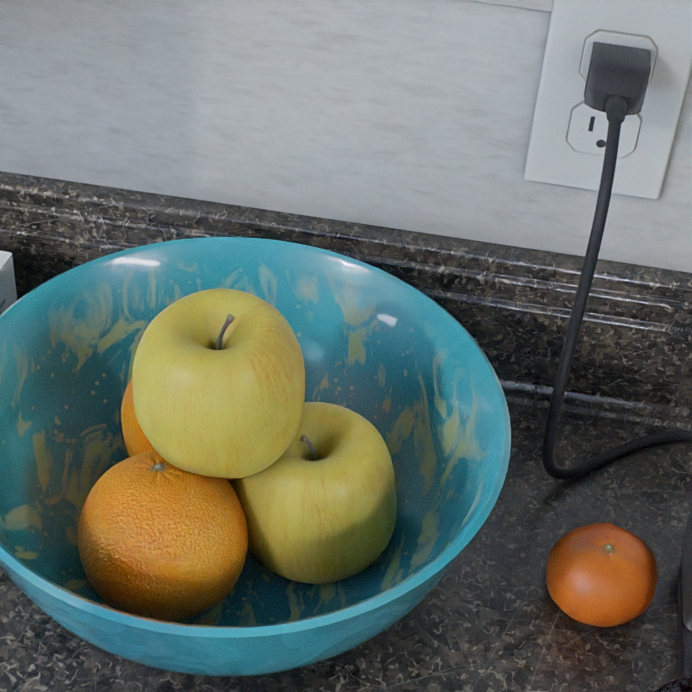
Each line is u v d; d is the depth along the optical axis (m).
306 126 0.730
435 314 0.688
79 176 0.774
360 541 0.632
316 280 0.721
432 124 0.718
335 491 0.615
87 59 0.724
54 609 0.564
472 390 0.665
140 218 0.769
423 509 0.672
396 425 0.708
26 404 0.678
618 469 0.756
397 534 0.672
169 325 0.593
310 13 0.687
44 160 0.771
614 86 0.643
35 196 0.771
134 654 0.567
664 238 0.740
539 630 0.672
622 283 0.747
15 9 0.711
